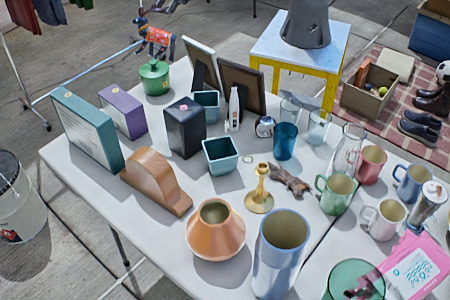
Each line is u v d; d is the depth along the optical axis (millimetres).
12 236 1650
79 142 1098
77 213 1848
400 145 2124
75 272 1609
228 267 849
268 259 627
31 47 3168
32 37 3319
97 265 1637
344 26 1643
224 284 819
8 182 1468
